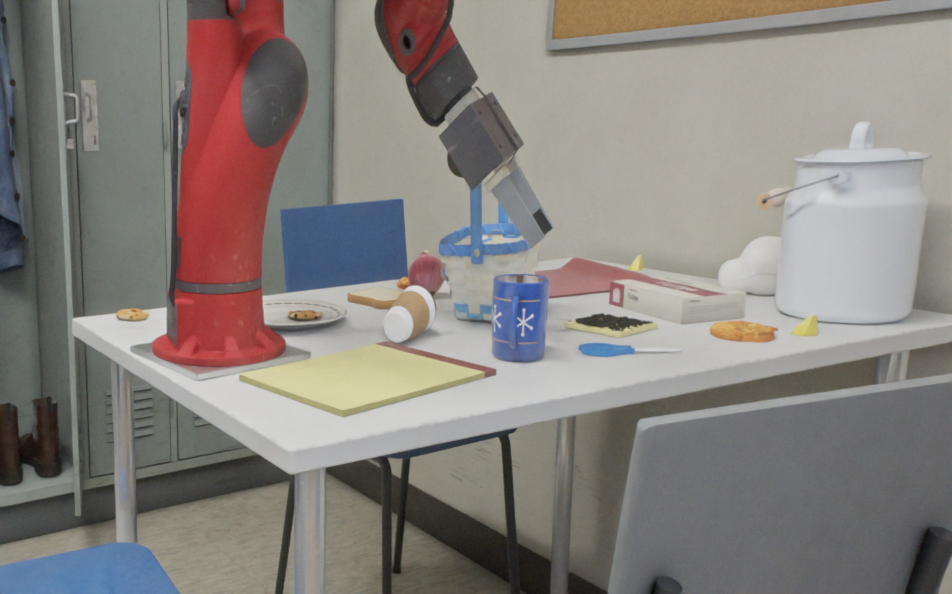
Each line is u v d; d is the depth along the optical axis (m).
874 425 0.928
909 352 1.720
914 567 1.010
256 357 1.463
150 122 2.995
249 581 2.751
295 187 3.263
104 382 3.056
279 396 1.337
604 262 2.300
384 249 2.566
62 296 3.116
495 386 1.368
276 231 3.255
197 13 1.429
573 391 1.341
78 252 2.955
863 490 0.950
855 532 0.965
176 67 3.006
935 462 0.972
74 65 2.863
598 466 2.423
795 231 1.704
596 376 1.409
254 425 1.221
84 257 2.964
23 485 3.042
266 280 3.267
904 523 0.984
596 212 2.358
